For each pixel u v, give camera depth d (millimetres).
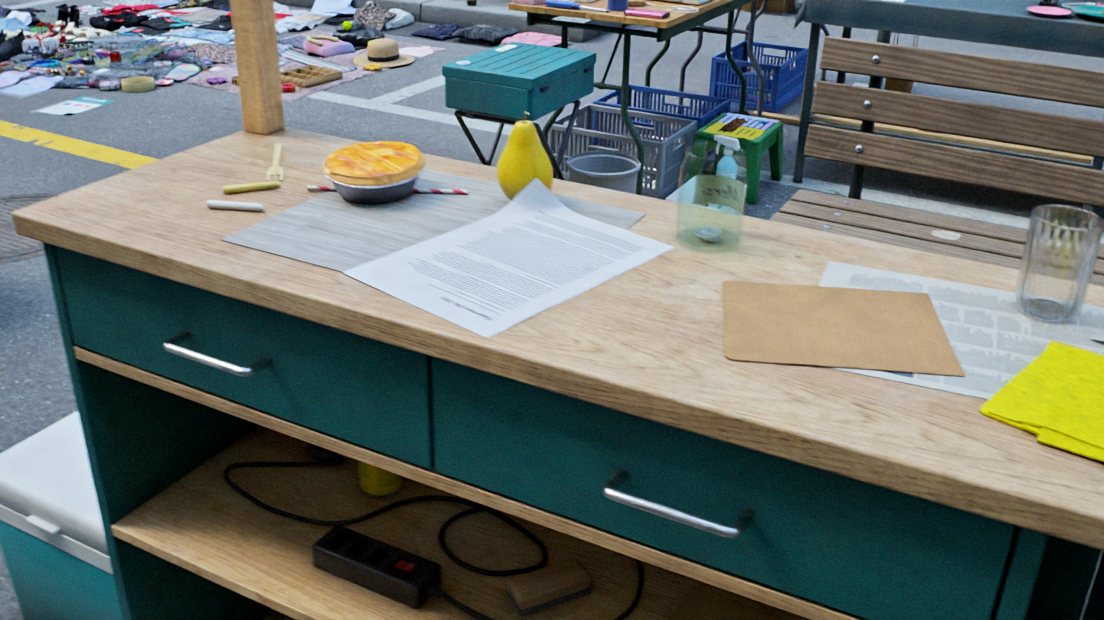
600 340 964
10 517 1738
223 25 6727
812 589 903
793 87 5286
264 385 1153
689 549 952
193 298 1156
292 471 1555
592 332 978
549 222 1222
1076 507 745
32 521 1686
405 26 6832
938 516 819
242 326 1133
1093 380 884
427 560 1325
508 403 990
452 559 1377
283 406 1151
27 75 5455
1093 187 2435
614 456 953
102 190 1301
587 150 3993
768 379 904
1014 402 862
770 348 952
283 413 1156
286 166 1395
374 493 1488
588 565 1377
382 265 1103
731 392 883
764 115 4976
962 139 3839
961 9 3623
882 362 929
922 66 2565
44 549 1726
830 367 924
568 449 976
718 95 5194
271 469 1558
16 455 1783
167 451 1497
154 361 1235
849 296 1054
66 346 1315
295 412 1145
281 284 1061
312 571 1355
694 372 913
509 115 3256
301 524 1442
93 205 1254
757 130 3978
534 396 972
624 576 1358
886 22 3752
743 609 1277
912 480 797
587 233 1194
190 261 1109
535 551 1400
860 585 878
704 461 907
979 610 833
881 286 1081
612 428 942
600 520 991
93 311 1257
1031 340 977
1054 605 1225
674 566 970
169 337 1203
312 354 1096
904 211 2637
